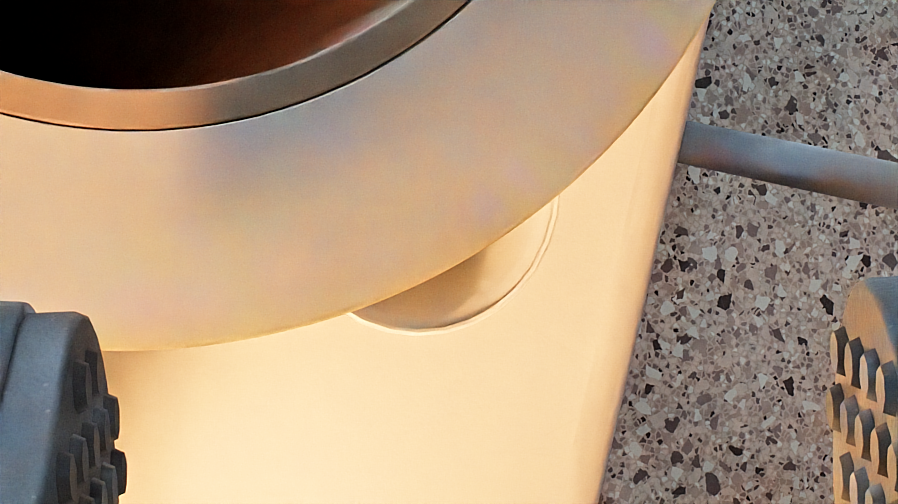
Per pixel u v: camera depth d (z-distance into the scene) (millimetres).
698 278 1327
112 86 354
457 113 180
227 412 484
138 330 171
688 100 528
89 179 171
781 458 1333
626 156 516
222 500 482
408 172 179
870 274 1360
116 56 366
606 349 511
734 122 1342
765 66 1351
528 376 504
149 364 480
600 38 184
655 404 1312
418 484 495
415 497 494
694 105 1335
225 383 484
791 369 1339
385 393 494
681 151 1130
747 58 1348
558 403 506
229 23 281
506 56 182
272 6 259
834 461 143
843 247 1356
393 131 178
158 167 173
